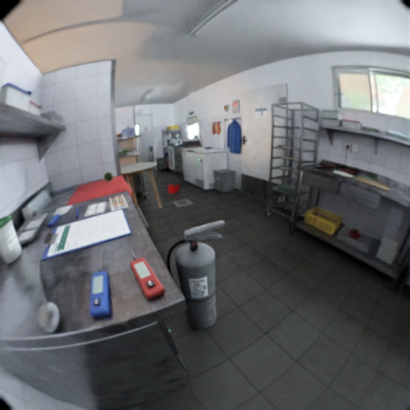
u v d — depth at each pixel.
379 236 1.459
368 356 0.522
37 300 0.216
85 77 0.905
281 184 2.673
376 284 1.073
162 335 0.297
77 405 0.224
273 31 1.158
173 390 0.488
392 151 1.125
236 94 3.004
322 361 0.647
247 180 3.328
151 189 3.968
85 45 0.982
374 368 0.410
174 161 5.139
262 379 0.638
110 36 1.011
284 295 1.226
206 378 0.674
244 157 3.236
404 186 1.069
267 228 2.222
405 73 0.550
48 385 0.146
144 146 8.198
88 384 0.229
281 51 1.621
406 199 0.791
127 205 0.709
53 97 0.814
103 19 0.676
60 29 0.494
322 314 0.986
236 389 0.598
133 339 0.259
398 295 0.841
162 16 0.901
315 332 0.864
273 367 0.701
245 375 0.679
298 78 1.846
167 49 1.655
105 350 0.230
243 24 1.103
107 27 0.828
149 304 0.273
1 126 0.252
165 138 6.070
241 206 2.910
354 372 0.471
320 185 1.518
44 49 0.621
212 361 0.781
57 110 0.886
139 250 0.422
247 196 3.353
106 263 0.367
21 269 0.280
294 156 2.382
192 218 2.548
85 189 1.012
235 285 1.378
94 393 0.252
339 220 1.670
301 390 0.509
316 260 1.564
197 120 4.501
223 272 1.530
